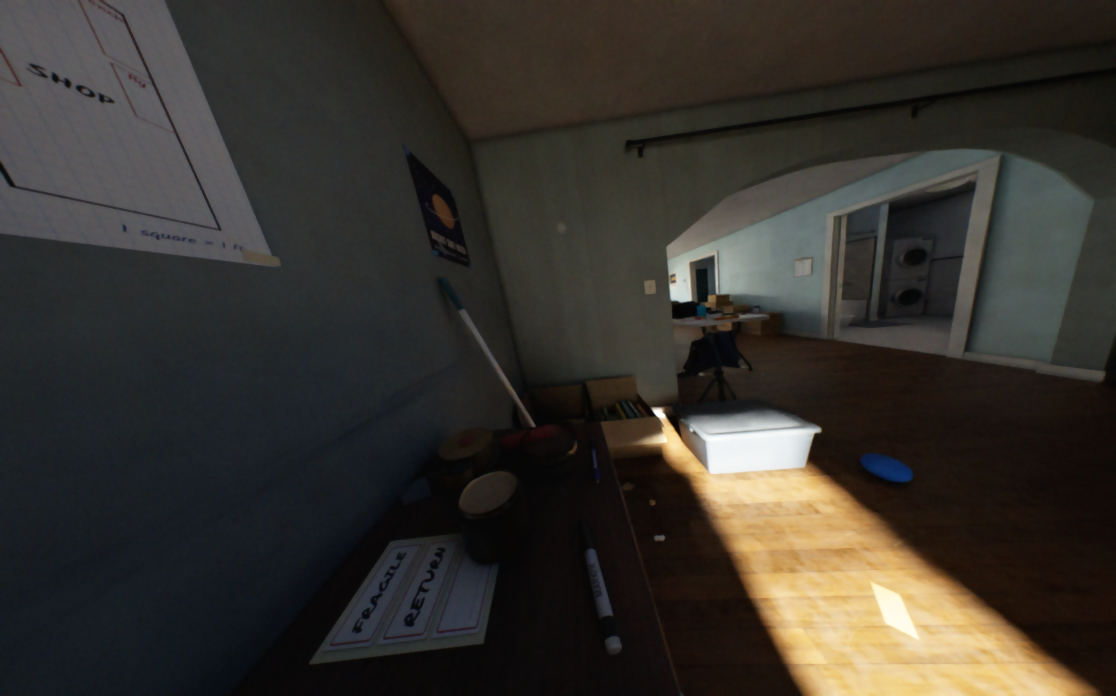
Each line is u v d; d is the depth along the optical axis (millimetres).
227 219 277
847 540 729
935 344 2386
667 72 1006
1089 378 1450
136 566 189
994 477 884
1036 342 1642
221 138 284
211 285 255
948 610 560
